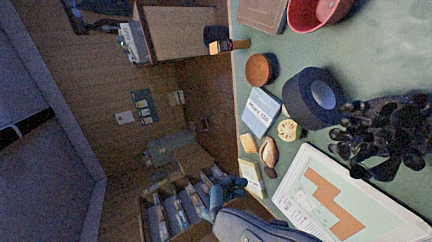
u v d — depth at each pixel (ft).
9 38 8.480
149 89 12.810
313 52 1.354
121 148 13.169
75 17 9.461
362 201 1.343
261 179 2.600
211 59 7.575
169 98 13.054
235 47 1.861
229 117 7.780
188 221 7.349
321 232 1.840
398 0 0.886
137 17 5.158
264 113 1.992
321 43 1.281
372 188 1.241
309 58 1.398
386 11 0.936
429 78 0.876
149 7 4.993
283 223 0.378
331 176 1.519
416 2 0.838
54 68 9.722
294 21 1.171
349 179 1.379
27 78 8.912
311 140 1.629
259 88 1.935
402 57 0.936
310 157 1.655
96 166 12.587
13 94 7.444
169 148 13.572
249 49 1.997
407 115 0.720
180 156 11.959
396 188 1.148
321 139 1.531
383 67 1.018
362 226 1.408
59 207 7.863
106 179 12.980
